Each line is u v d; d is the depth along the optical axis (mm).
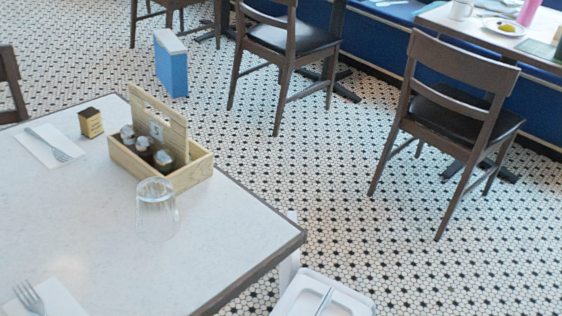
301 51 2304
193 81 2865
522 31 1924
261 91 2850
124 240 854
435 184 2283
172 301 761
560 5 2587
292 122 2605
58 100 2547
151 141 965
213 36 3380
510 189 2309
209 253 849
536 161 2530
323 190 2164
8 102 2483
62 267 793
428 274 1822
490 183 2188
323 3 3143
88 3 3699
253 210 950
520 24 2011
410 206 2134
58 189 943
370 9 2891
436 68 1672
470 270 1860
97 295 756
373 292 1727
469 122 1899
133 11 3000
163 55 2635
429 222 2061
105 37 3237
